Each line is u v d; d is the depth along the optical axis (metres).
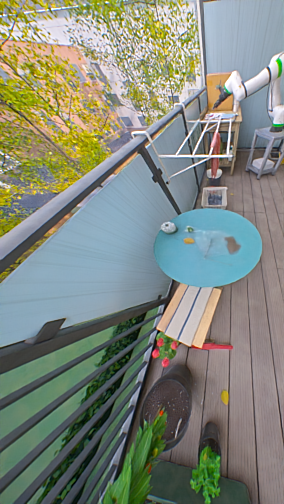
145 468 0.416
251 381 0.765
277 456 0.617
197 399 0.733
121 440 0.594
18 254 0.238
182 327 0.617
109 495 0.357
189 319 0.635
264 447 0.633
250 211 1.635
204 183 2.067
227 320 0.952
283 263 1.199
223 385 0.761
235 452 0.628
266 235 1.400
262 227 1.469
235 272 0.539
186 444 0.647
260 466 0.604
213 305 0.670
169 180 0.822
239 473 0.596
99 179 0.378
